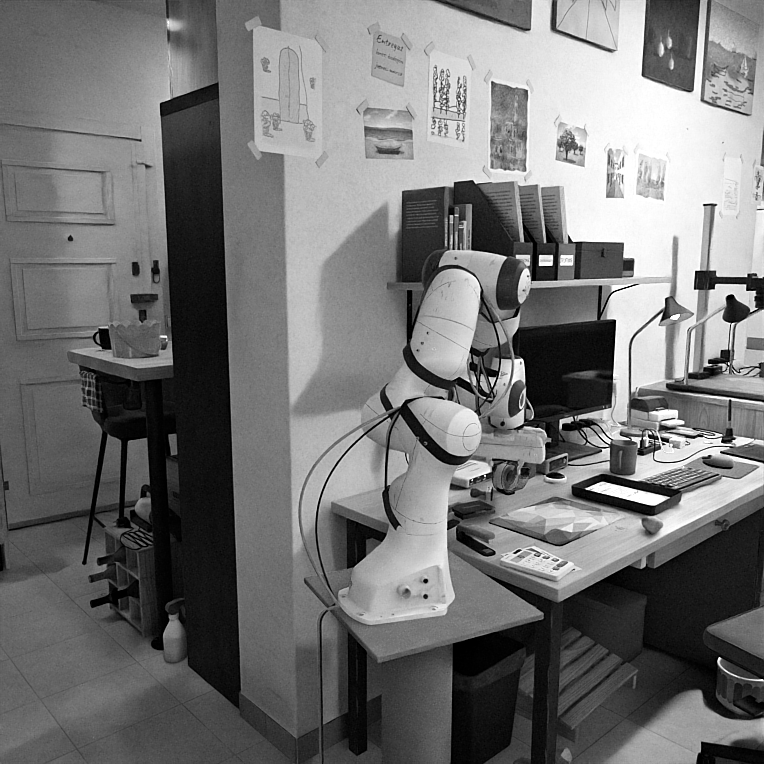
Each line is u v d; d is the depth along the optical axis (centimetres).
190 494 238.2
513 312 153.8
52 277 379.2
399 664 136.2
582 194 263.2
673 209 309.0
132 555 278.1
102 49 385.3
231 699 233.2
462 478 209.4
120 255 398.3
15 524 385.2
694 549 246.6
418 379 133.5
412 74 201.7
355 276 197.2
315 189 184.8
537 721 156.6
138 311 408.2
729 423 267.4
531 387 230.9
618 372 295.6
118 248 397.1
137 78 399.5
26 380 378.4
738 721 223.9
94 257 390.5
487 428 188.2
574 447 250.7
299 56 176.7
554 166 250.0
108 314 398.3
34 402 382.3
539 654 154.1
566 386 242.9
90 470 404.1
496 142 228.4
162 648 266.0
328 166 186.6
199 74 210.7
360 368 202.5
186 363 229.8
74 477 399.6
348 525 198.7
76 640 272.6
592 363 250.9
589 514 187.3
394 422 130.7
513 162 235.1
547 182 248.5
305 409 191.5
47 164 370.3
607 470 228.3
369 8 189.0
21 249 369.3
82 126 382.3
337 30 183.2
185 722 223.9
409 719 137.3
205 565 236.0
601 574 156.1
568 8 241.4
